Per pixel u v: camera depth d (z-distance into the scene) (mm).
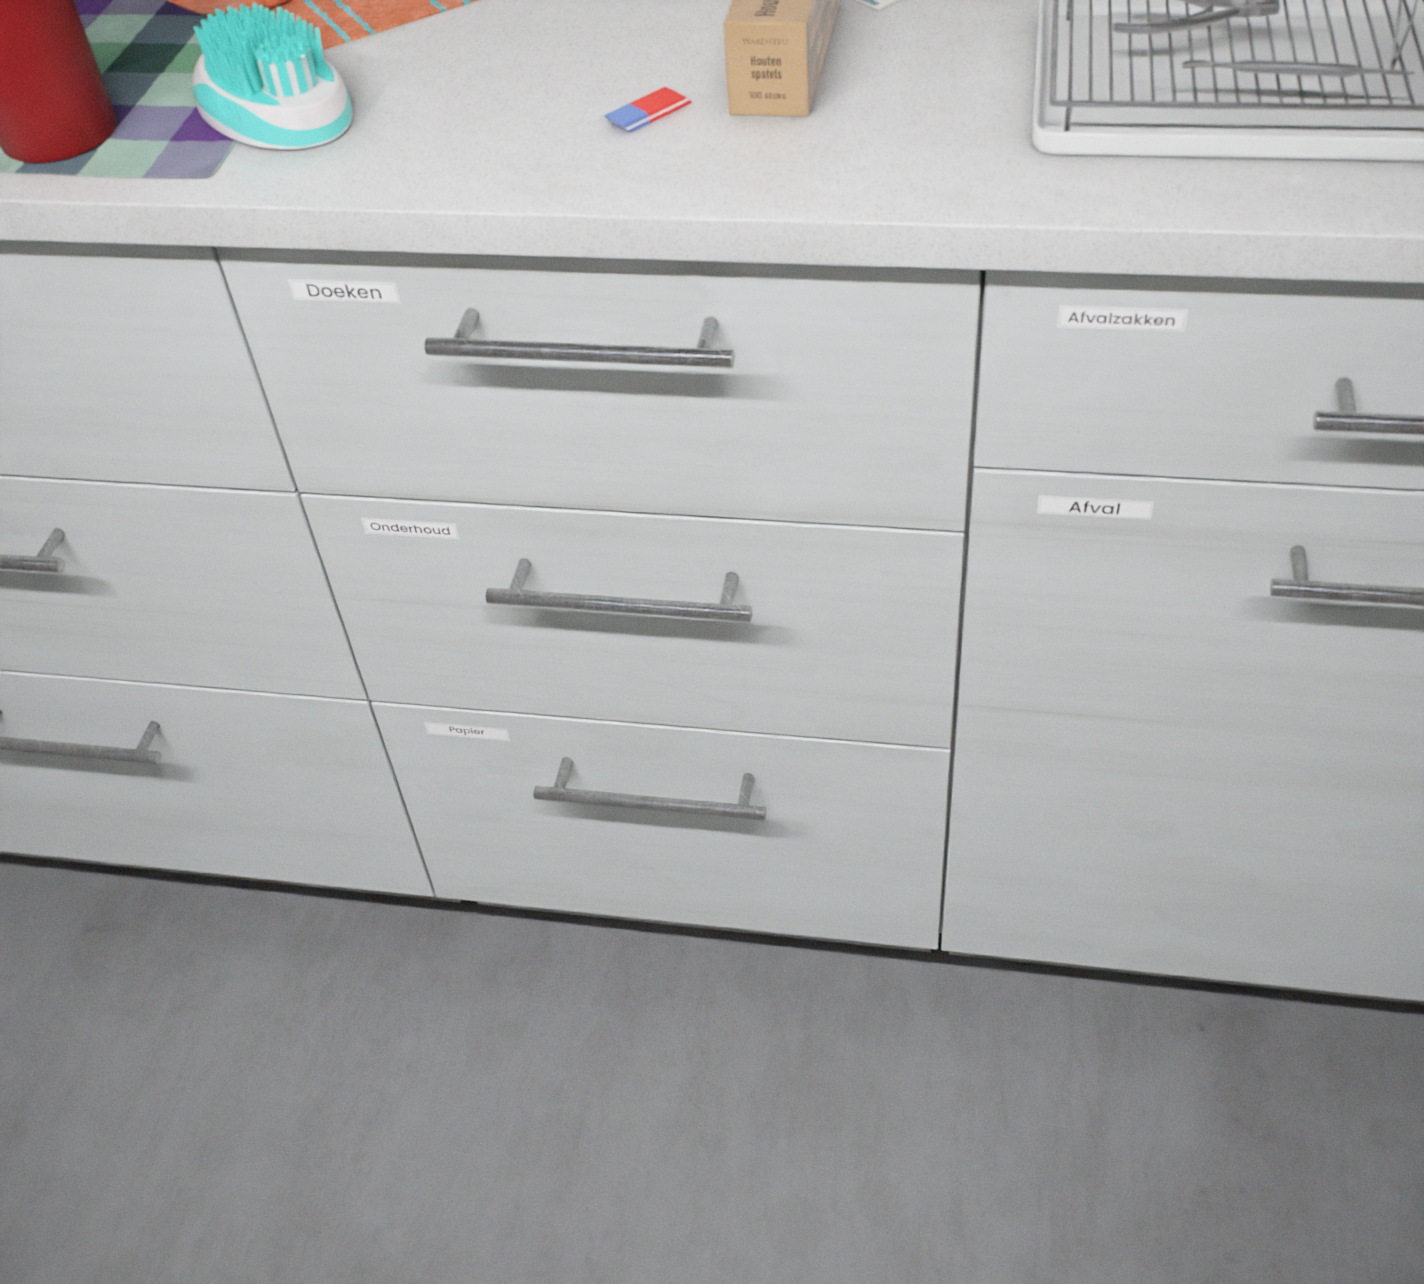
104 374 1136
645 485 1123
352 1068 1566
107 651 1376
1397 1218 1383
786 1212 1430
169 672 1382
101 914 1720
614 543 1171
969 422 1033
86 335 1112
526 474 1136
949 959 1598
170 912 1715
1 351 1137
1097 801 1290
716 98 1033
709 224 935
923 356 1001
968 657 1194
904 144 974
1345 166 918
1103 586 1117
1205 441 1011
